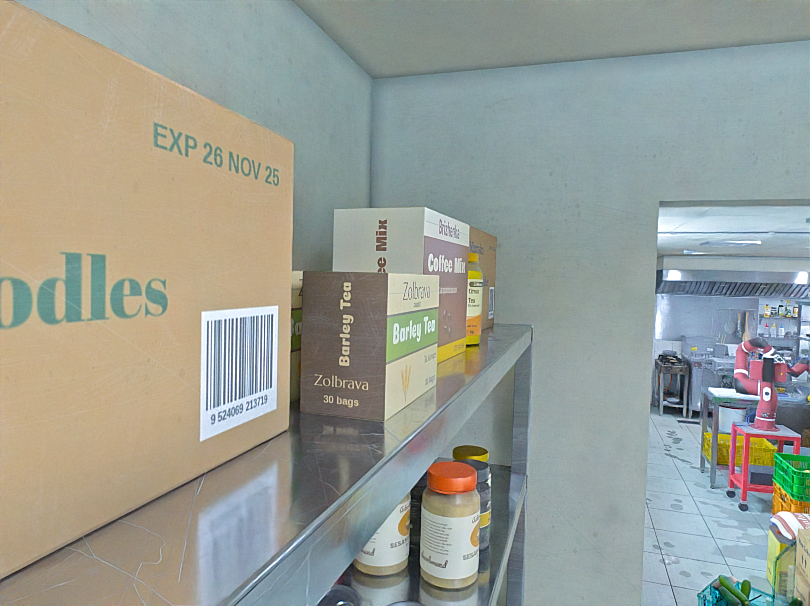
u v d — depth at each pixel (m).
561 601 1.389
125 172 0.229
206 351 0.285
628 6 1.068
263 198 0.332
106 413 0.224
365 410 0.407
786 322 7.695
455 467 0.856
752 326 7.822
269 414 0.348
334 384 0.414
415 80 1.465
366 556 0.841
